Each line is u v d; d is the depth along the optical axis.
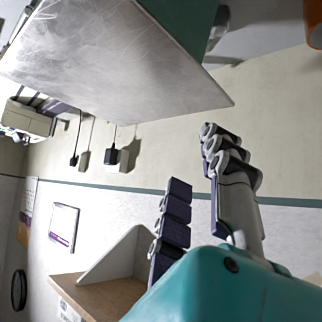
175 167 0.645
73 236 0.936
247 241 0.065
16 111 0.813
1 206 1.729
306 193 0.401
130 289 0.551
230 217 0.076
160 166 0.686
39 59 0.259
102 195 0.865
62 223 1.032
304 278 0.367
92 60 0.255
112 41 0.218
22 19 0.440
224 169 0.097
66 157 1.186
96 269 0.563
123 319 0.070
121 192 0.787
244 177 0.093
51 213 1.134
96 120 1.039
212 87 0.287
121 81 0.300
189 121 0.647
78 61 0.259
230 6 0.398
